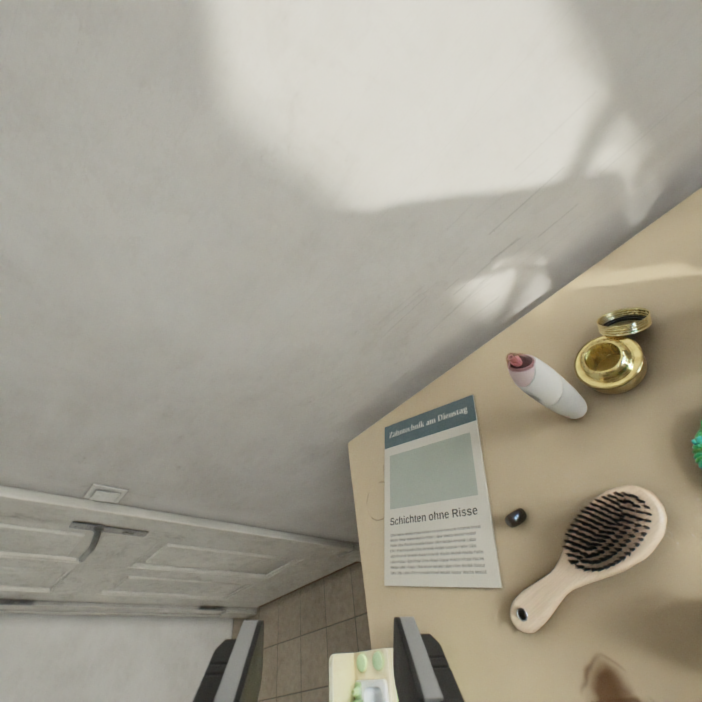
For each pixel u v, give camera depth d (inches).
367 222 19.88
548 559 17.45
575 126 17.57
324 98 15.66
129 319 22.69
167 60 14.22
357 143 17.05
